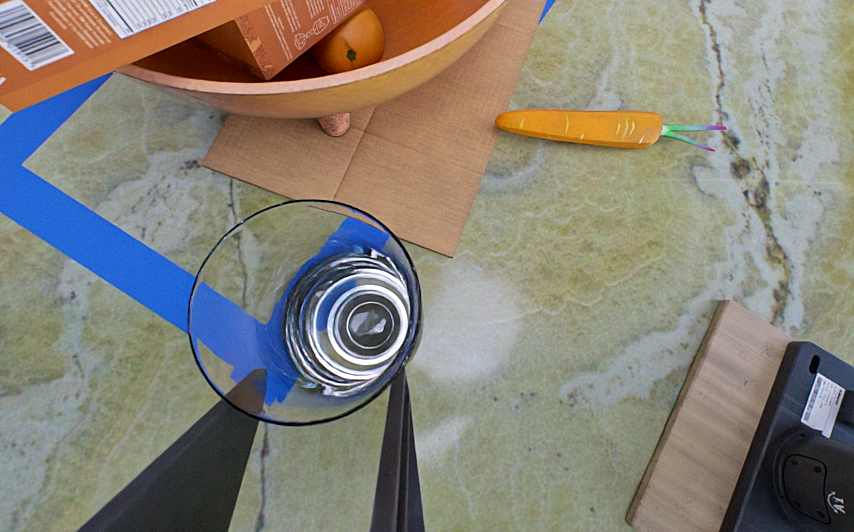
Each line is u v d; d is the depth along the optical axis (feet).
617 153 0.966
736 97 1.034
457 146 0.915
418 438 0.784
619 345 0.862
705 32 1.072
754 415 0.824
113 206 0.829
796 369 0.820
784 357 0.854
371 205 0.866
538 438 0.805
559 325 0.860
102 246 0.808
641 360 0.859
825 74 1.078
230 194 0.857
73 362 0.758
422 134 0.914
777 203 0.976
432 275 0.858
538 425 0.810
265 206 0.858
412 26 0.886
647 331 0.875
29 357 0.753
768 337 0.865
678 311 0.891
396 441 0.290
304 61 0.870
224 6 0.455
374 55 0.745
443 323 0.838
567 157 0.951
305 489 0.747
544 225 0.907
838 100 1.063
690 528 0.765
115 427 0.741
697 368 0.841
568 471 0.796
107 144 0.857
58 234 0.806
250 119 0.884
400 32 0.890
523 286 0.871
